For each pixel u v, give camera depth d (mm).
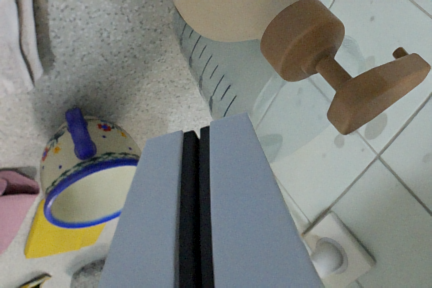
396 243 359
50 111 263
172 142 53
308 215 437
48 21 218
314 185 430
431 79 339
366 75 124
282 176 465
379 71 127
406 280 349
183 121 406
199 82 257
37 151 277
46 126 269
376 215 375
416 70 138
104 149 257
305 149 439
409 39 353
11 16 174
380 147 374
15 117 240
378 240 373
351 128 124
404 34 356
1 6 166
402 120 358
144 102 340
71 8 225
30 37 196
